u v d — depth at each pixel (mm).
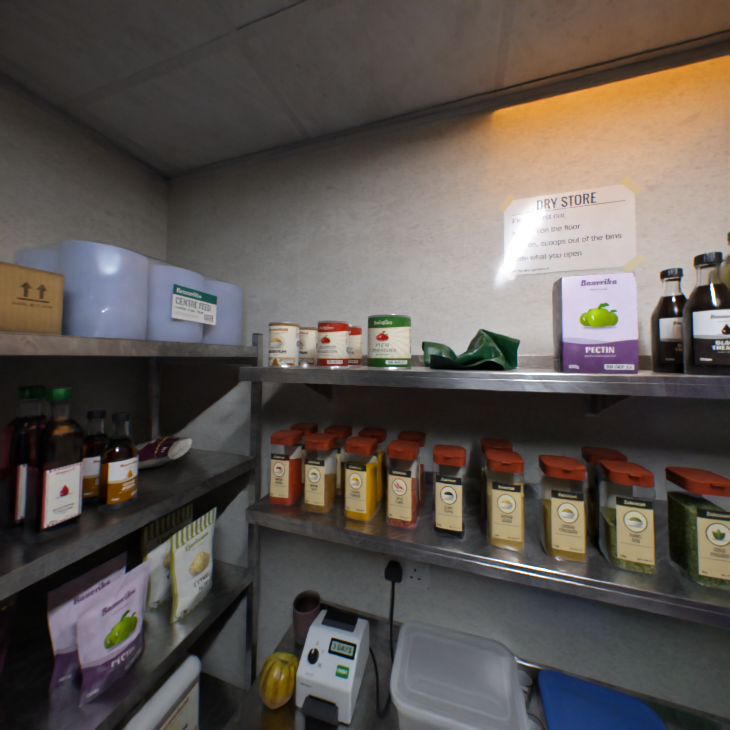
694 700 631
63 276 505
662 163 682
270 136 951
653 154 688
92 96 807
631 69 706
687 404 652
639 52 683
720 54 656
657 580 463
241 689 898
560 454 725
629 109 706
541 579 486
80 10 608
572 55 691
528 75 740
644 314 682
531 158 769
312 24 630
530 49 678
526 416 751
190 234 1135
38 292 475
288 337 681
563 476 506
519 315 764
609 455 570
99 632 569
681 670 639
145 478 746
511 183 782
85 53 694
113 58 705
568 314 503
